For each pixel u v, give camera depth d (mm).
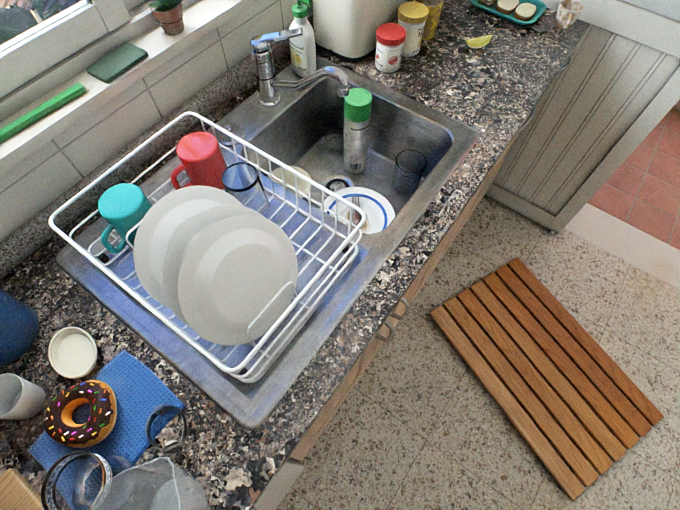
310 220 769
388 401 1462
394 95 940
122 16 709
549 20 1115
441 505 1301
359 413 1440
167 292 529
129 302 676
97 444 568
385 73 984
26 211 691
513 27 1094
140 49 713
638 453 1380
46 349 636
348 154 983
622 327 1611
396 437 1402
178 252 527
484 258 1762
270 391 608
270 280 594
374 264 716
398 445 1389
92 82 681
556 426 1392
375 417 1434
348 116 880
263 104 912
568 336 1555
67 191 731
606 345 1574
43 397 593
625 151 1357
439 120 902
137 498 537
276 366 627
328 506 1296
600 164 1448
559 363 1502
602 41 1170
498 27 1092
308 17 1015
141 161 822
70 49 667
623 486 1329
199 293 527
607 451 1354
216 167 723
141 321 660
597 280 1716
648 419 1407
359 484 1329
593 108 1327
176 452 566
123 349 638
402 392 1478
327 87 993
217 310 543
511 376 1477
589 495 1316
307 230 759
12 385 583
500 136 883
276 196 766
